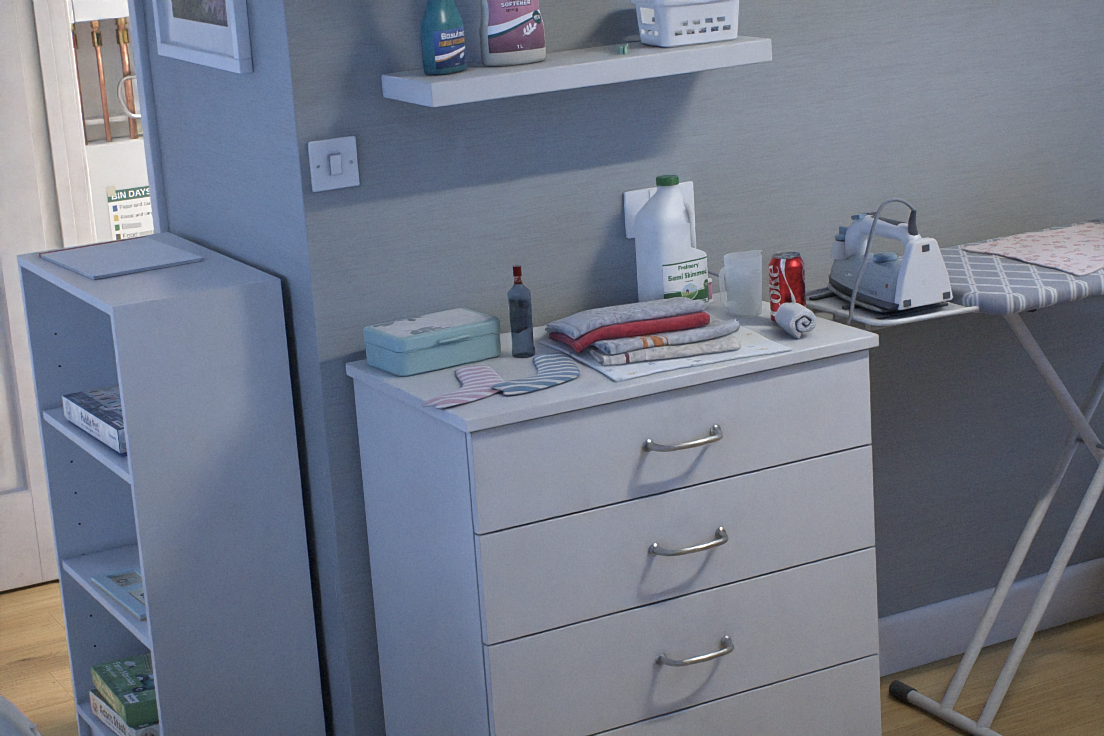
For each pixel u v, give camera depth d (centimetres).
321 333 378.8
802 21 413.5
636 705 366.1
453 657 363.1
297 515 393.0
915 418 444.1
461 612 356.9
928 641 454.8
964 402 449.4
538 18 374.0
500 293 393.8
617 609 360.7
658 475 359.6
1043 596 418.3
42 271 406.2
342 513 387.1
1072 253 410.2
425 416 355.8
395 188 380.3
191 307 376.3
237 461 385.6
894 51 424.8
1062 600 470.4
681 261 394.1
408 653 380.6
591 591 357.6
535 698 356.3
